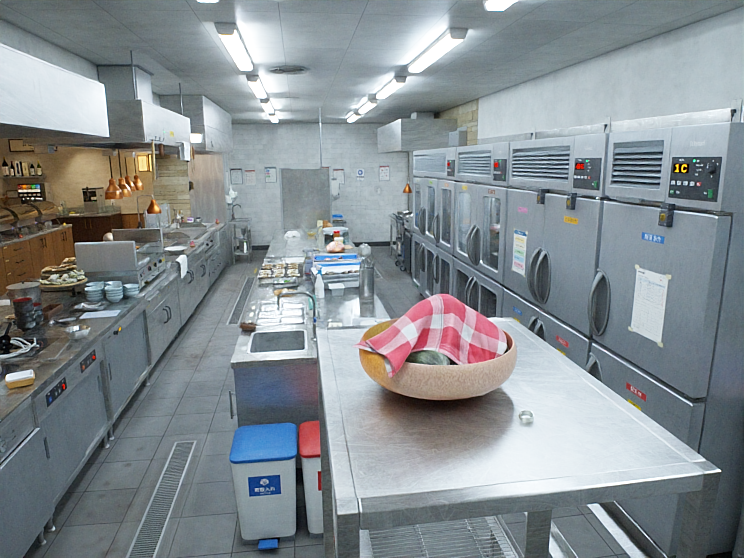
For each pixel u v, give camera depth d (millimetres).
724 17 2781
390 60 4172
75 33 3115
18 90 2002
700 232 1948
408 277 8315
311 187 8061
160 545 2494
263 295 4068
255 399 2779
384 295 7212
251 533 2481
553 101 4755
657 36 3326
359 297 3984
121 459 3237
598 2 2630
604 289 2599
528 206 3444
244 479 2401
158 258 4933
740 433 2085
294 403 2815
